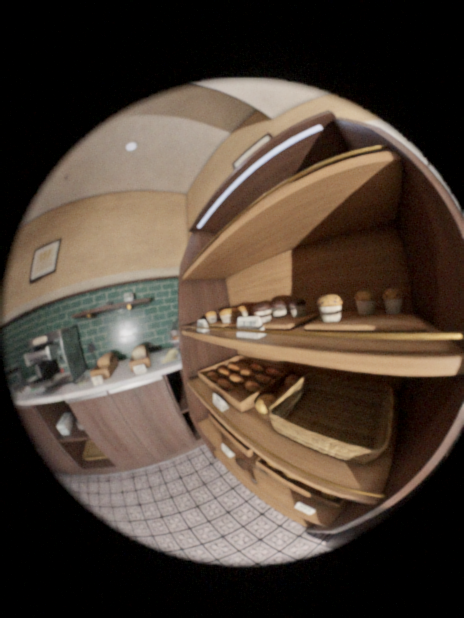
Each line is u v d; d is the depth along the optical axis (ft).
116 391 1.695
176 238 4.306
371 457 0.322
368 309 0.823
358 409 0.939
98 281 2.648
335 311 0.836
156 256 3.904
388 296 0.658
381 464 0.261
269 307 1.401
